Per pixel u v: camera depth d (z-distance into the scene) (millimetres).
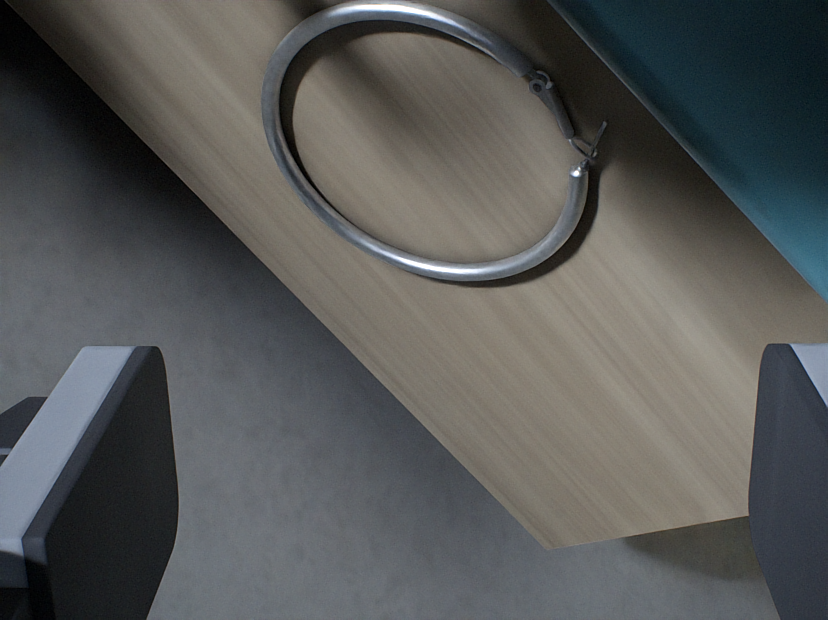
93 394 110
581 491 301
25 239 267
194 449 284
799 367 112
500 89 224
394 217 257
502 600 341
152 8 240
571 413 281
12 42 278
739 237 228
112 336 276
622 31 177
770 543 118
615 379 268
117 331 278
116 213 285
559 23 209
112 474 106
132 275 284
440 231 255
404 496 325
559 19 209
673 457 279
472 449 305
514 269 249
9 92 274
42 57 282
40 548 89
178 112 258
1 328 258
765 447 120
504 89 223
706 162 186
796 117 192
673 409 268
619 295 249
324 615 297
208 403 290
